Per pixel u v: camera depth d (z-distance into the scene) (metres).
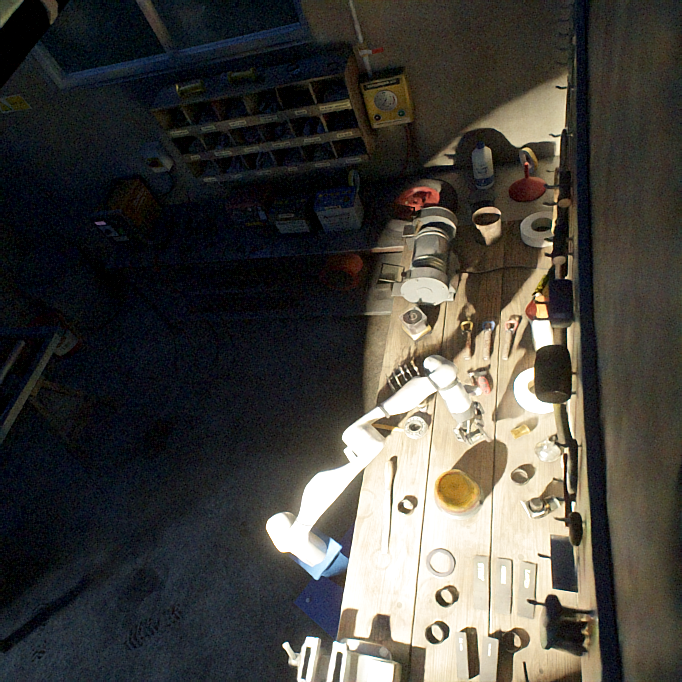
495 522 1.758
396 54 2.467
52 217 3.914
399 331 2.281
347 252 2.876
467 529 1.771
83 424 3.458
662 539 0.354
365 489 1.946
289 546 1.744
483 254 2.372
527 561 1.672
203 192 3.412
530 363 2.023
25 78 2.957
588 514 0.759
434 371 1.648
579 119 1.163
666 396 0.327
